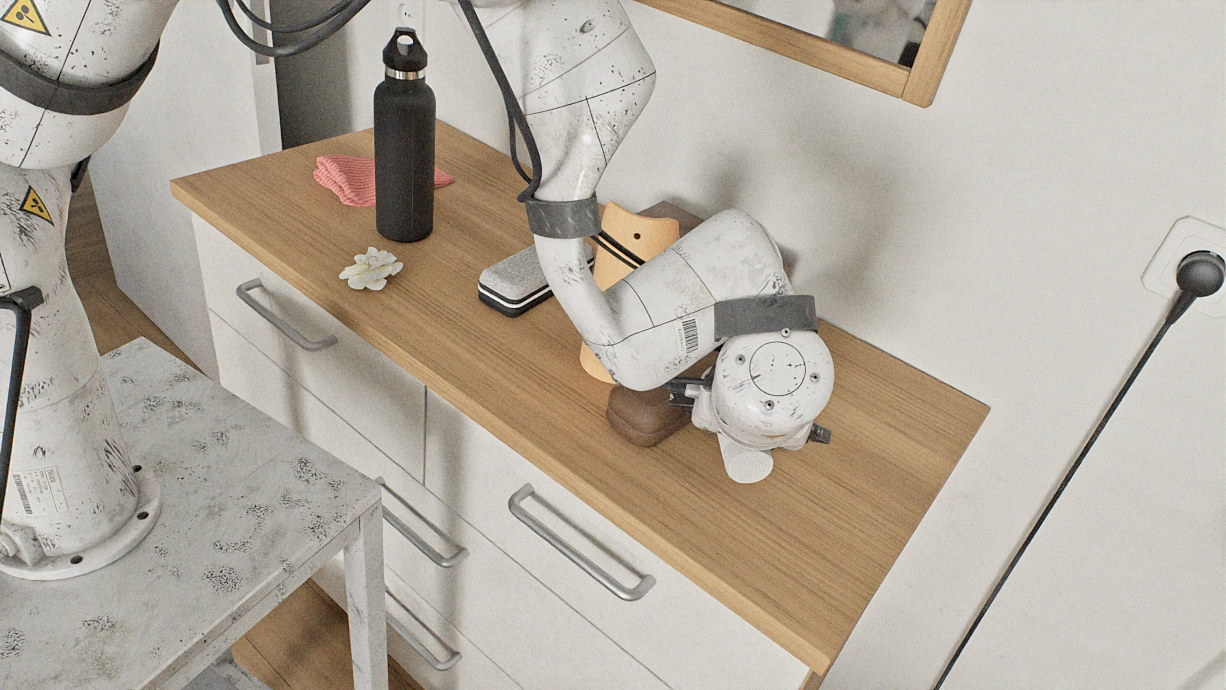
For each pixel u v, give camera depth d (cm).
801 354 49.0
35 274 46.9
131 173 171.2
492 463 85.6
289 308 101.4
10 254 45.2
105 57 42.4
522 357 87.3
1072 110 76.9
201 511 66.0
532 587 90.8
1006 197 83.9
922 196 89.4
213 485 68.3
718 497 75.2
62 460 55.1
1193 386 79.6
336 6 37.6
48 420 52.9
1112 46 72.8
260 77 122.5
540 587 89.6
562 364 87.5
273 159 114.5
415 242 102.6
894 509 77.6
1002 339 90.1
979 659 109.5
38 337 49.5
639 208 115.8
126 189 177.0
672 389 65.8
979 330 91.4
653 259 52.9
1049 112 78.2
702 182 107.2
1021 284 86.4
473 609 102.4
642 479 75.6
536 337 90.6
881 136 89.7
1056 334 86.2
